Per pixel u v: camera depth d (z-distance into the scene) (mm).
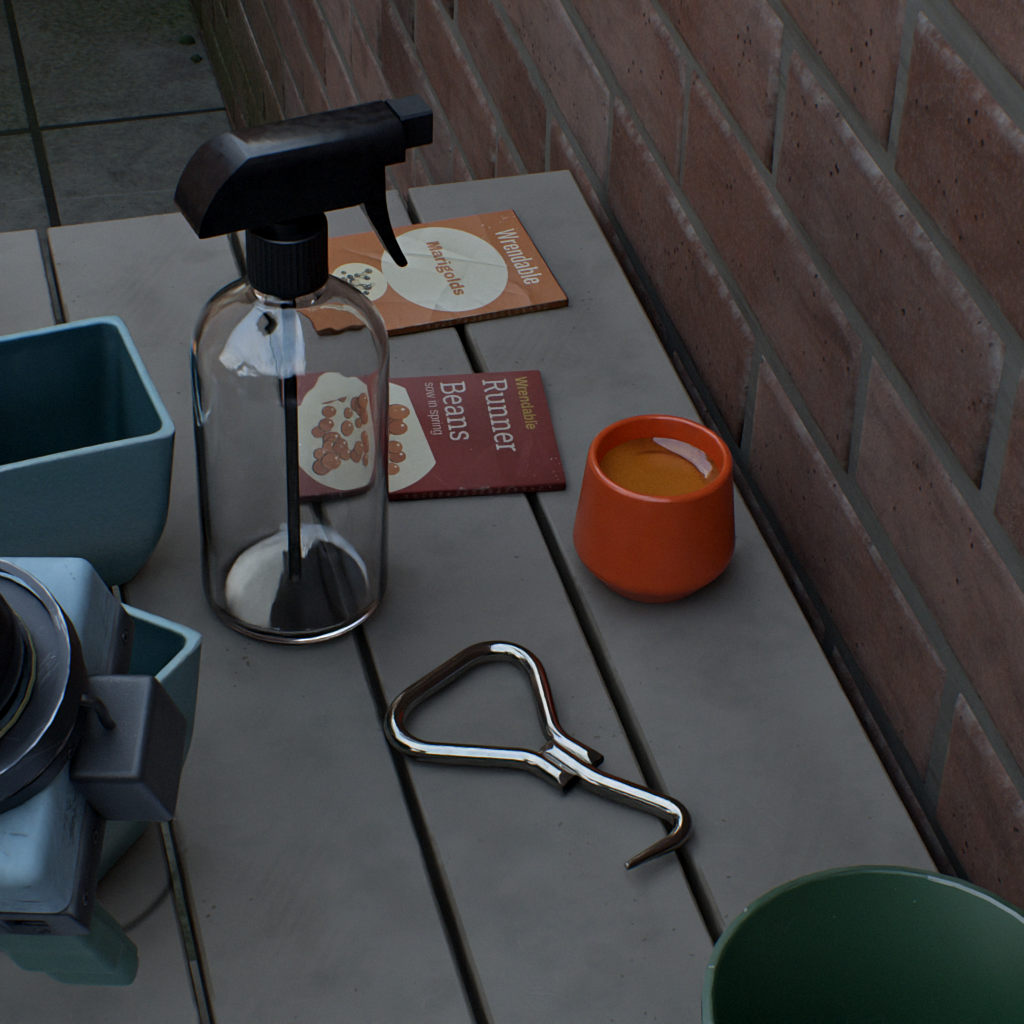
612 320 1199
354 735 975
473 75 1584
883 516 980
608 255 1243
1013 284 827
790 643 1022
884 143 925
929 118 874
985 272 847
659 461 1036
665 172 1205
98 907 739
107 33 2949
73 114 2802
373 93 1923
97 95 2836
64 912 685
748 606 1039
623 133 1257
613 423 1034
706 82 1124
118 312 1195
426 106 921
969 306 868
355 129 907
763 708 992
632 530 1005
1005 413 855
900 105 907
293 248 917
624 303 1211
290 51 2304
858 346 981
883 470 973
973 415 875
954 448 896
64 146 2747
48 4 3001
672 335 1233
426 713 985
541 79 1415
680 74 1154
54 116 2797
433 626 1025
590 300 1212
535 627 1026
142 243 1242
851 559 1021
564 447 1121
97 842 707
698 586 1024
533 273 1221
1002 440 861
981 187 840
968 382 874
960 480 902
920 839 939
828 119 972
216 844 928
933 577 938
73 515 986
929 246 896
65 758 668
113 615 718
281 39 2346
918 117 883
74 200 2661
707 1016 737
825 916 788
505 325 1194
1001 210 828
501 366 1168
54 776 668
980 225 846
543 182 1295
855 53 938
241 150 895
